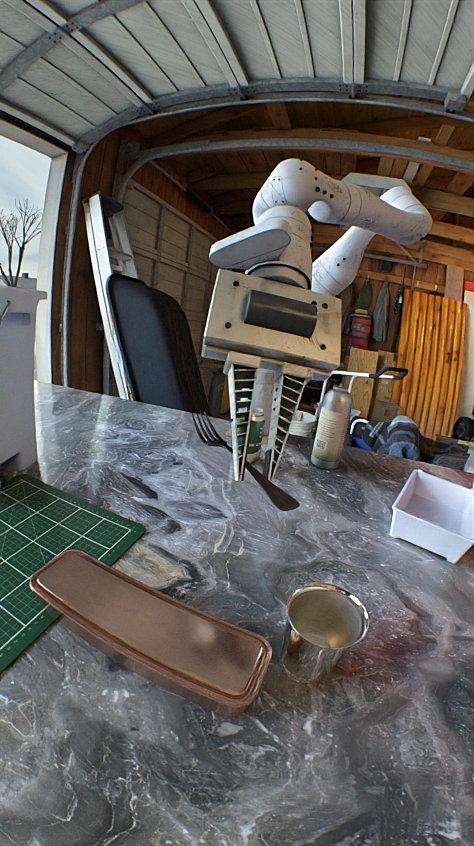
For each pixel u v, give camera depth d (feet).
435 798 0.371
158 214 7.711
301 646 0.686
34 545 1.139
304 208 1.124
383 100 2.882
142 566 1.173
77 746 0.485
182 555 1.274
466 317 11.120
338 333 0.955
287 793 0.442
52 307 5.476
